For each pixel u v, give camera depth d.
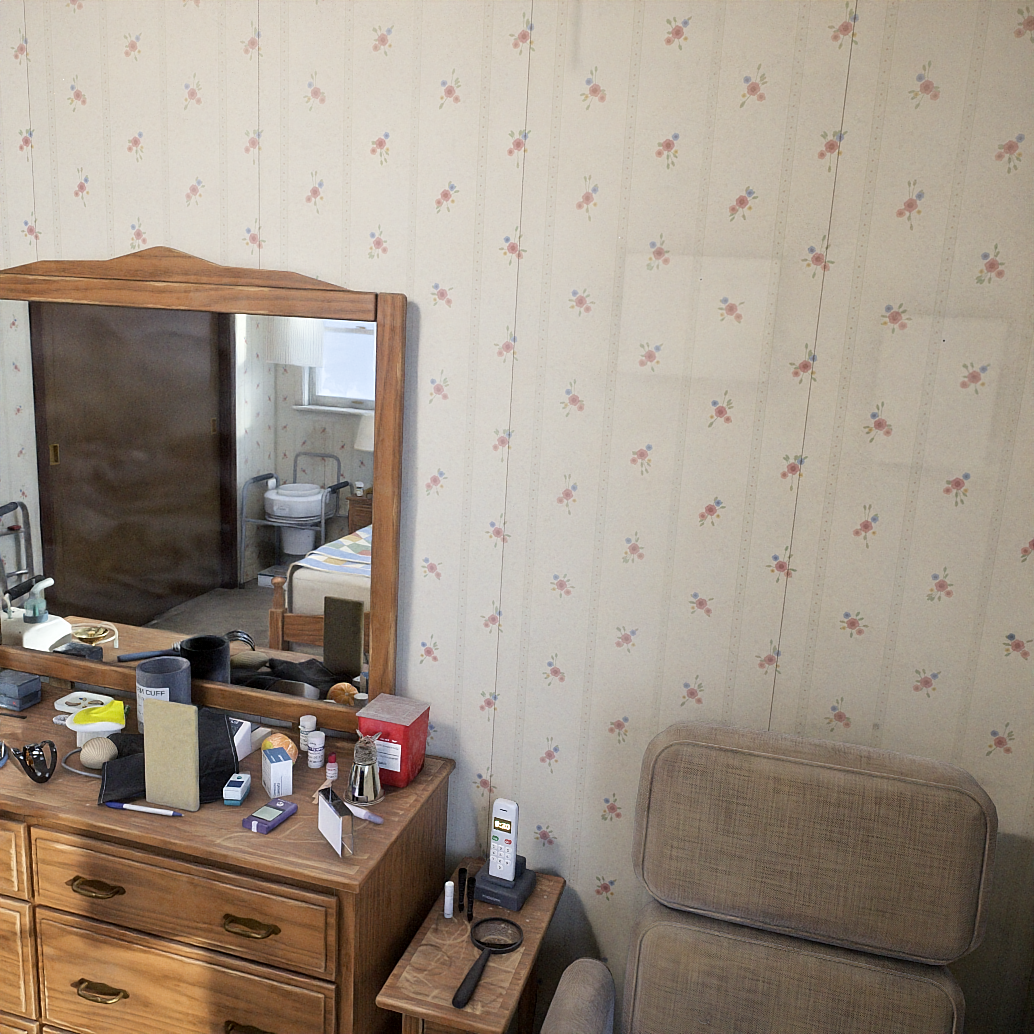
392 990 1.537
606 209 1.639
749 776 1.432
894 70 1.476
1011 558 1.563
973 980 1.717
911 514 1.594
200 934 1.594
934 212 1.498
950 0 1.437
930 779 1.392
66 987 1.707
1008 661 1.595
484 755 1.911
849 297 1.557
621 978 1.920
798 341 1.592
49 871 1.665
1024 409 1.516
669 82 1.571
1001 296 1.494
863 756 1.432
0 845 1.686
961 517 1.573
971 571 1.584
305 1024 1.568
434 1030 1.552
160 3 1.798
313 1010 1.557
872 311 1.551
